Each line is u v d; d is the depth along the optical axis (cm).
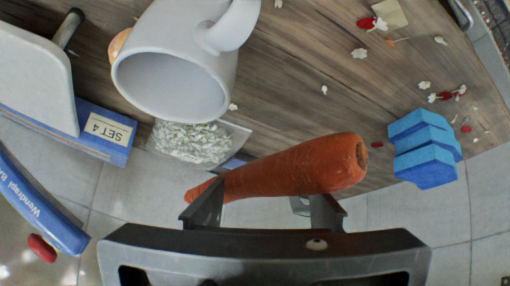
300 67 29.7
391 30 22.9
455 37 21.6
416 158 30.5
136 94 19.9
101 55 31.2
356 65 28.0
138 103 20.0
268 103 36.6
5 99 29.5
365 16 22.3
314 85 32.1
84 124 39.0
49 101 27.7
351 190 65.5
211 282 7.6
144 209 54.5
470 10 54.4
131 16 25.3
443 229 47.0
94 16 25.3
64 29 22.8
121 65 17.2
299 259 6.5
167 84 22.2
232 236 8.1
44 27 26.6
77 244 32.7
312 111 36.9
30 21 25.5
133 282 7.5
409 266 6.4
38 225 30.4
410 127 33.0
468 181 45.7
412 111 33.5
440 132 30.8
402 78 28.4
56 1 23.0
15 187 29.9
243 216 65.7
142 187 56.1
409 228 55.2
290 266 6.5
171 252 6.6
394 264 6.4
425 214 52.8
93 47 29.9
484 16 86.7
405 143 33.6
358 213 71.7
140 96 20.2
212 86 21.9
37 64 21.1
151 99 21.0
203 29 14.7
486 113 30.6
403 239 7.1
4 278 30.6
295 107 36.6
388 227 60.8
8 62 21.0
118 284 6.7
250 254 6.9
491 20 86.9
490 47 47.4
